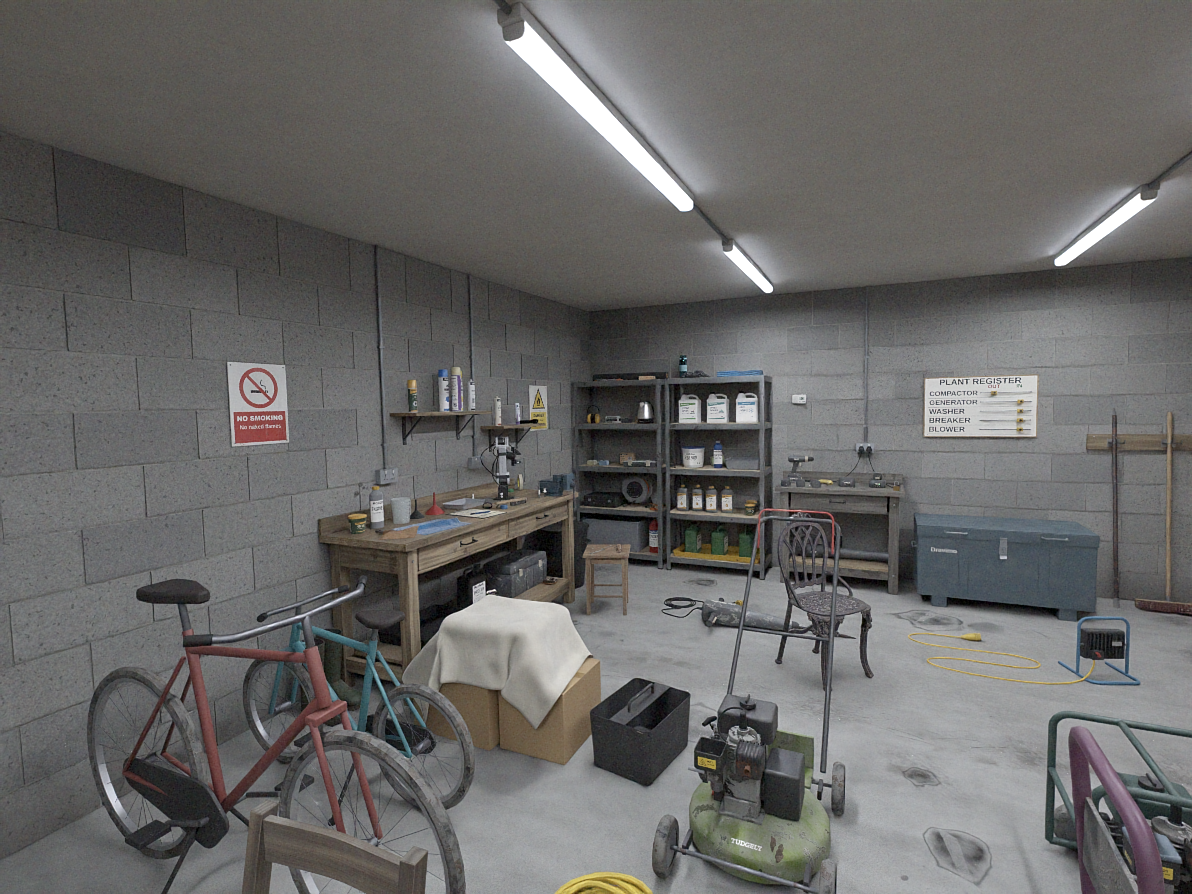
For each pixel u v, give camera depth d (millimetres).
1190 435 4310
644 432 6091
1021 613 4308
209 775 2554
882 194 2864
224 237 2773
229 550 2811
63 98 1865
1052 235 3641
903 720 2897
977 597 4354
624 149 2139
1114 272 4445
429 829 2204
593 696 2837
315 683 1662
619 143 2089
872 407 5190
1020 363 4724
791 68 1768
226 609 2800
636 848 2092
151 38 1574
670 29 1574
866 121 2112
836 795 2184
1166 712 2929
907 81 1851
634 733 2428
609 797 2366
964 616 4268
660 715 2812
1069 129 2202
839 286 5145
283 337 3054
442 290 4160
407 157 2348
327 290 3294
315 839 1007
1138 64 1778
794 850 1912
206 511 2712
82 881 1987
